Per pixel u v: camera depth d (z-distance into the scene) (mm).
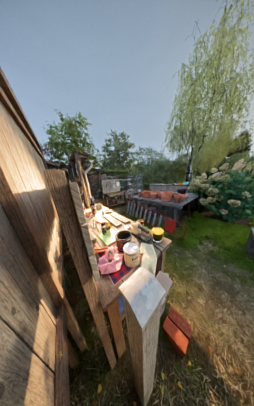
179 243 1813
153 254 640
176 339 679
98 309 419
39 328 318
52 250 743
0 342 187
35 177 879
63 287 626
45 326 355
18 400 185
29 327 276
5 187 309
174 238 1961
